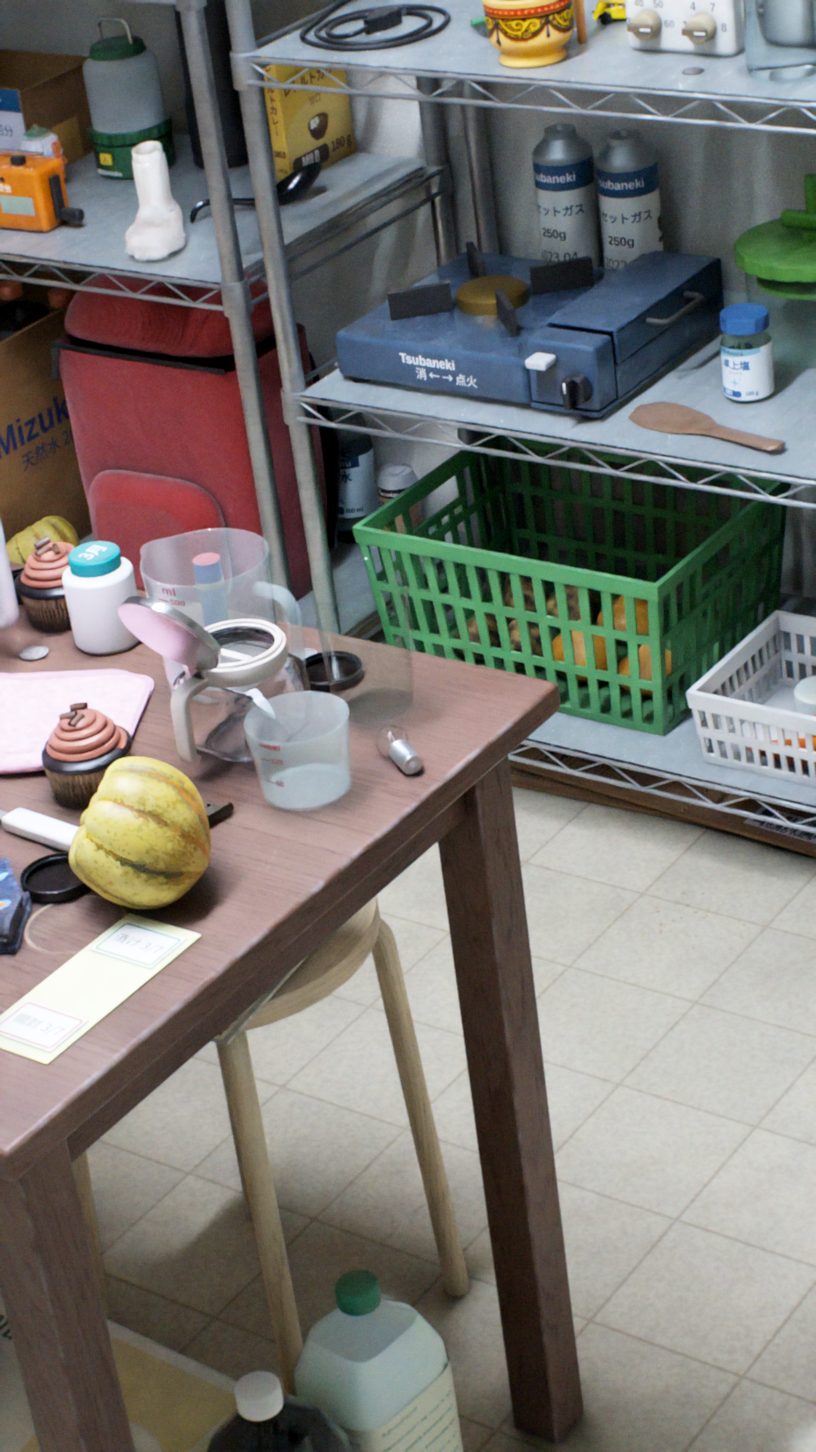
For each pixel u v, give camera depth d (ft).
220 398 10.674
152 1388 6.979
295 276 10.184
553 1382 7.450
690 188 10.342
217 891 5.913
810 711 9.949
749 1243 8.192
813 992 9.246
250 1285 8.293
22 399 11.632
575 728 10.866
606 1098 8.879
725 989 9.320
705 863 10.010
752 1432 7.521
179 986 5.616
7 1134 5.251
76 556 6.873
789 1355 7.762
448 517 10.832
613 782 9.985
